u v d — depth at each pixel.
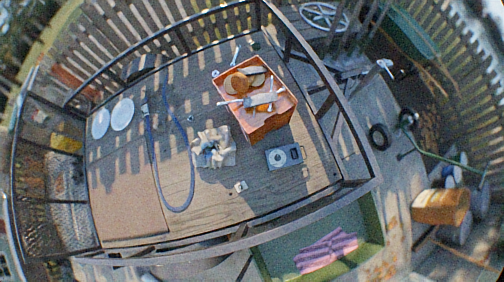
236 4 0.876
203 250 0.518
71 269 1.097
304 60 1.128
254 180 0.870
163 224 0.835
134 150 0.976
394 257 0.981
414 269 0.859
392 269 0.939
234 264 1.172
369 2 1.551
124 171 0.945
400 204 1.134
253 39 1.134
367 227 0.896
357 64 1.574
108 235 0.826
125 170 0.946
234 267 1.164
